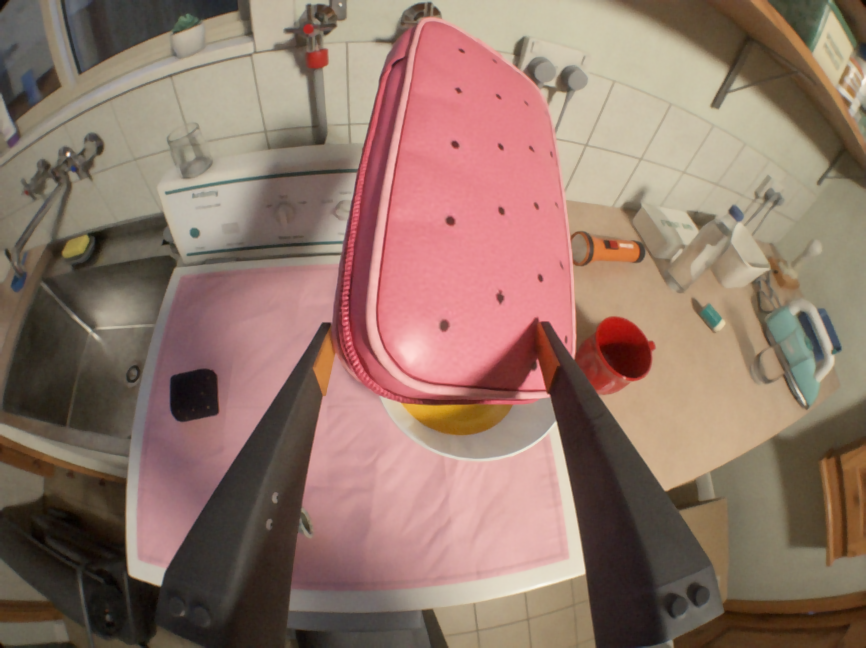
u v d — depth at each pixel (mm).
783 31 127
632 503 57
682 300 592
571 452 85
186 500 297
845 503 380
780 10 143
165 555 255
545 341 109
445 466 365
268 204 447
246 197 431
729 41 300
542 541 329
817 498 560
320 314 444
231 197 425
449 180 106
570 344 140
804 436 699
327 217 482
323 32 341
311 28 288
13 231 391
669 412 461
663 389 481
